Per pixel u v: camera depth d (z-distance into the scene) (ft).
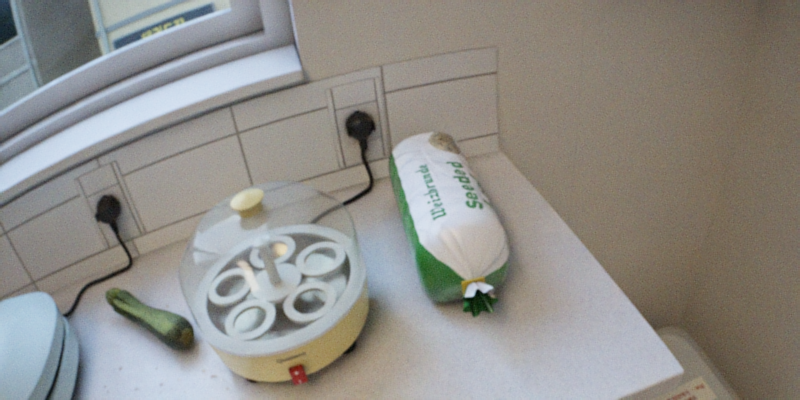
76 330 1.827
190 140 1.920
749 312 3.567
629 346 1.727
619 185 3.104
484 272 1.722
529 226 2.166
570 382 1.636
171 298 1.938
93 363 1.702
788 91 2.549
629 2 2.244
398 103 2.221
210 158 2.020
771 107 2.732
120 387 1.626
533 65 2.345
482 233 1.674
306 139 2.164
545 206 2.261
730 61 2.708
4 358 1.274
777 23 2.390
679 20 2.402
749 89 2.846
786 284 3.119
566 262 2.012
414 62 2.108
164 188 2.005
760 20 2.500
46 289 1.986
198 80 1.967
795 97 2.517
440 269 1.694
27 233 1.756
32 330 1.396
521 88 2.415
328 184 2.366
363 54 2.012
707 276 3.937
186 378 1.660
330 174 2.335
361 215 2.251
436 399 1.605
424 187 1.814
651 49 2.488
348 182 2.403
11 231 1.697
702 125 3.000
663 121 2.872
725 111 2.982
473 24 2.092
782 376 3.373
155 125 1.757
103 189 1.847
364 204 2.307
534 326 1.796
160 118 1.749
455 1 1.984
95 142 1.664
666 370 1.655
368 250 2.087
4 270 1.785
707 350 4.204
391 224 2.198
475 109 2.388
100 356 1.727
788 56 2.431
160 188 1.995
